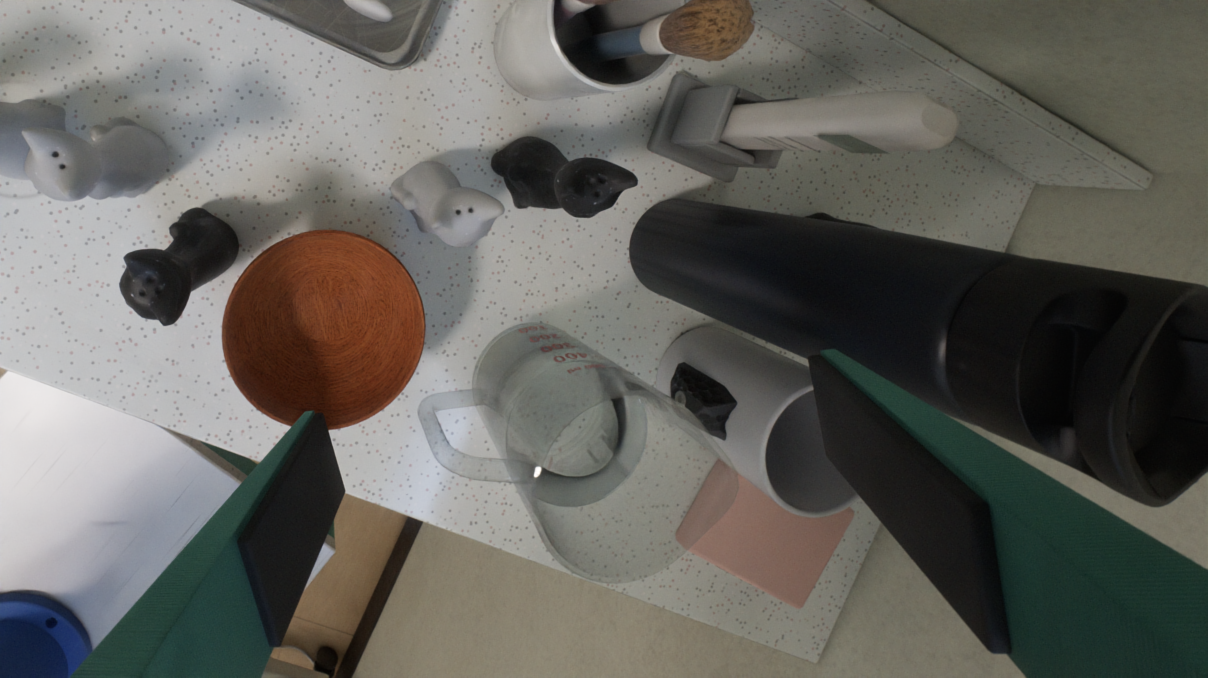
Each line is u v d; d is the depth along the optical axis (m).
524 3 0.323
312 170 0.365
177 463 0.448
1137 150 0.374
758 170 0.410
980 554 0.056
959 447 0.061
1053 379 0.182
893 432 0.067
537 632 0.741
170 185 0.353
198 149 0.355
